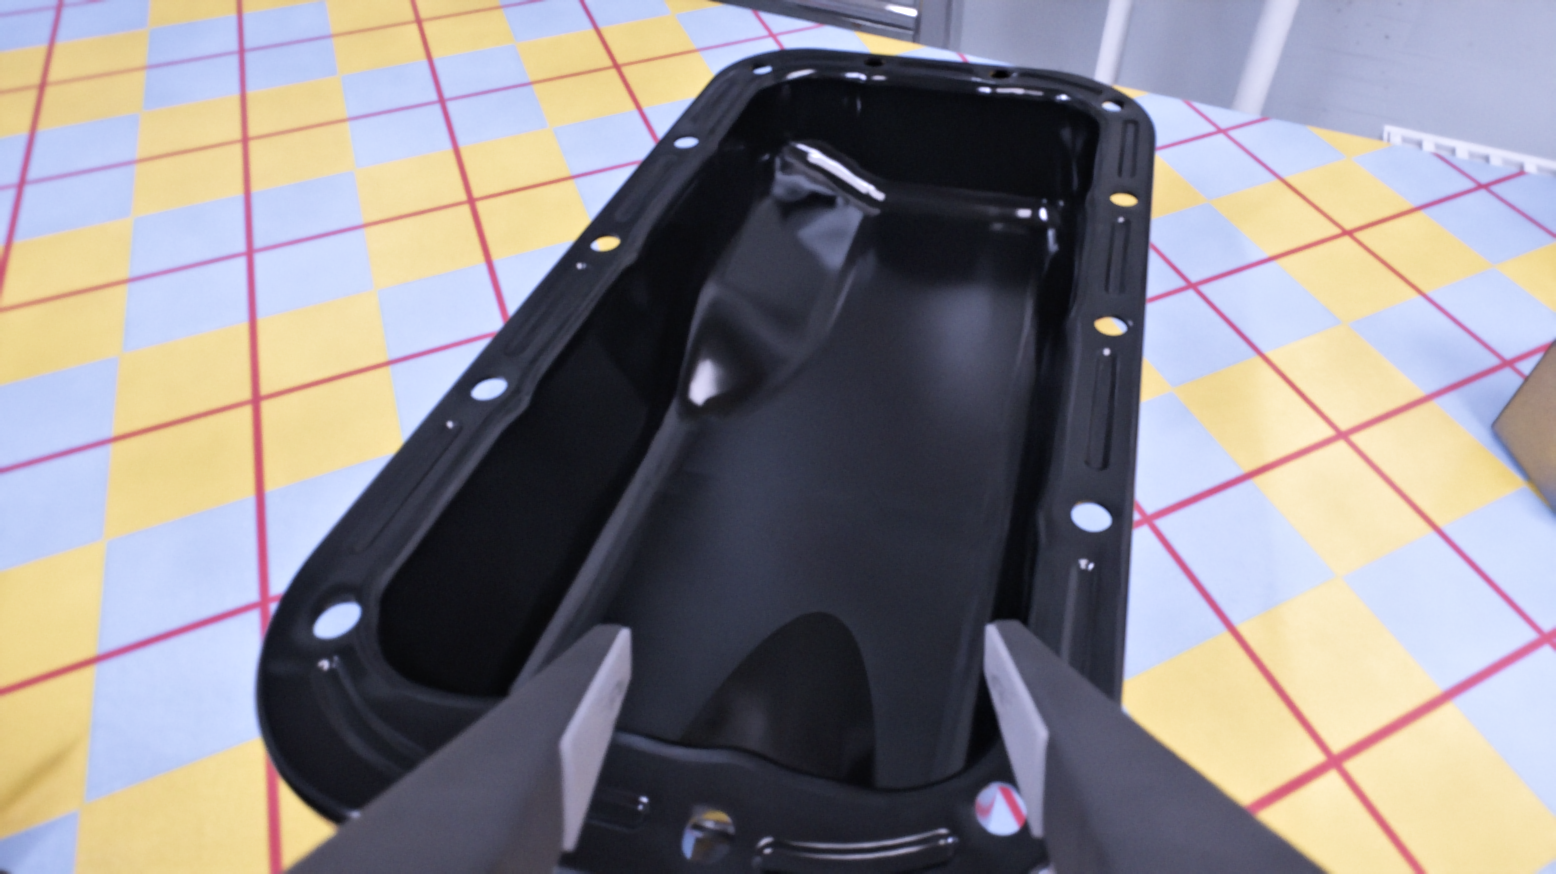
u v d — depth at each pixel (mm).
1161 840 87
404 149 435
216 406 329
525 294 373
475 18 519
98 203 401
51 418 323
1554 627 290
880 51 511
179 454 315
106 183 410
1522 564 305
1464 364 366
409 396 335
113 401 329
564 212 408
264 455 316
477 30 511
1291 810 250
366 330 356
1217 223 420
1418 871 241
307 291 369
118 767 247
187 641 271
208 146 431
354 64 483
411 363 346
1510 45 618
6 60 473
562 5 533
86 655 267
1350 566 302
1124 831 89
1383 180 447
